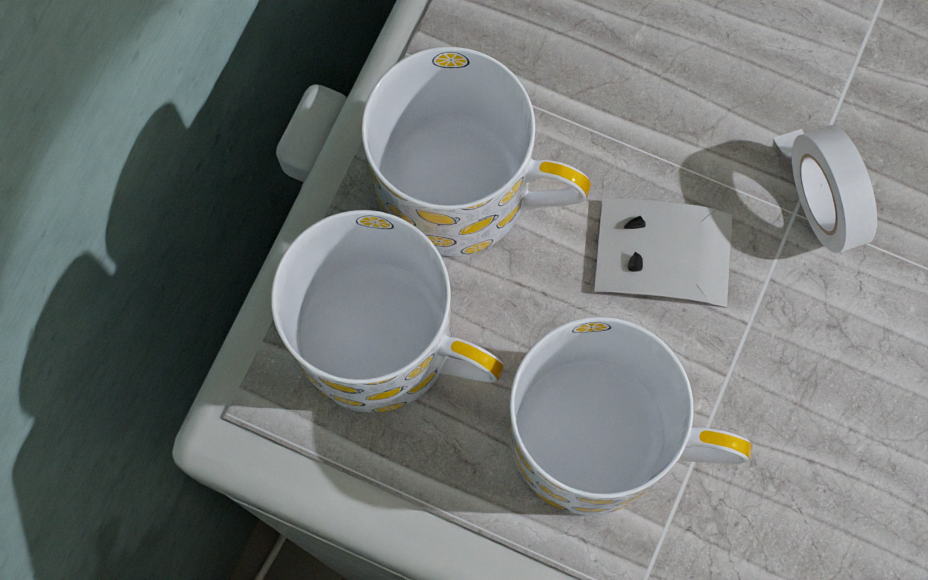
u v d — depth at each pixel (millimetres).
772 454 707
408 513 702
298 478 707
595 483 699
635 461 701
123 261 844
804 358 719
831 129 698
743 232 737
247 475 709
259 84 949
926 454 706
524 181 681
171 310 968
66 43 660
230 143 942
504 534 697
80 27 666
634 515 699
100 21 684
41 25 630
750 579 691
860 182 679
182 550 1278
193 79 831
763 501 700
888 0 771
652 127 753
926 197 741
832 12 770
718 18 769
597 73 761
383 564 710
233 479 710
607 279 723
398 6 778
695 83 759
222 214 988
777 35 766
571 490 617
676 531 697
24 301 733
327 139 761
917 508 699
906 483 702
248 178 1011
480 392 716
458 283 731
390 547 700
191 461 712
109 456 969
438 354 657
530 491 702
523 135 704
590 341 674
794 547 694
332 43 1073
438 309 719
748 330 723
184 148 864
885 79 759
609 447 703
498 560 696
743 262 733
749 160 747
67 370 830
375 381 631
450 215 661
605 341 672
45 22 632
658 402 698
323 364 715
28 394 788
